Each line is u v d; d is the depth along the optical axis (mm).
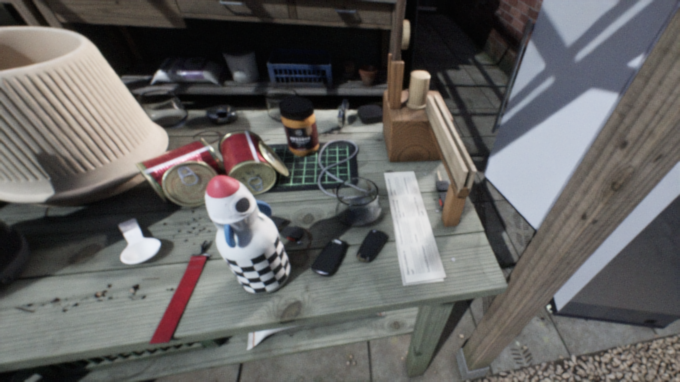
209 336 440
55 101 461
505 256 1516
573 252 520
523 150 1480
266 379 1029
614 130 399
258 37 2176
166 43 2088
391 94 675
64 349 395
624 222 920
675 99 322
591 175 442
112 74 548
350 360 1100
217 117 782
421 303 512
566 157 1267
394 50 620
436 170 754
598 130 1122
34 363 394
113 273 475
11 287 443
